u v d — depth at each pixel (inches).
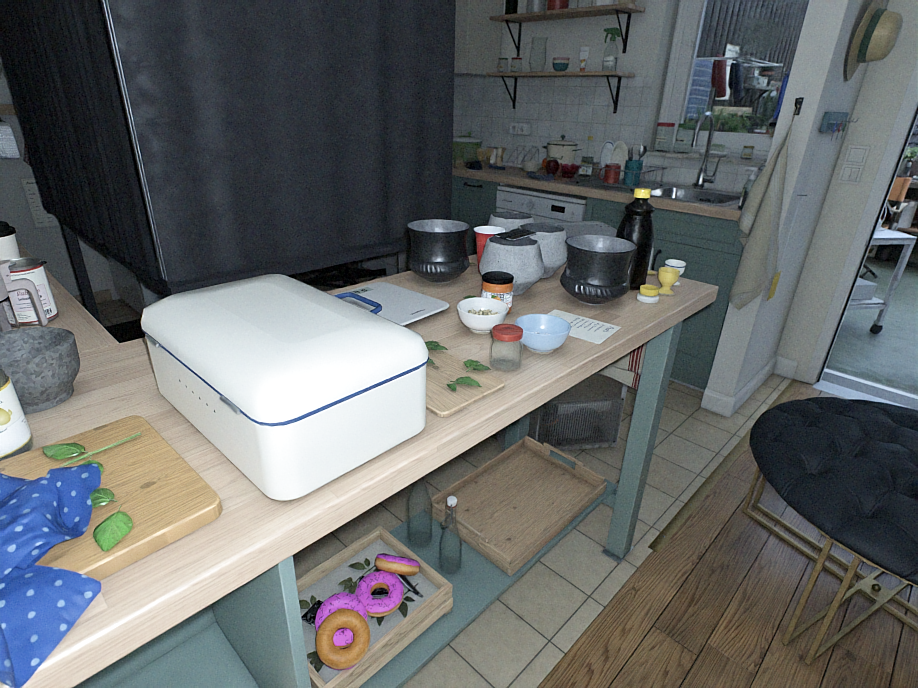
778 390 106.43
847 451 58.36
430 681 51.13
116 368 32.92
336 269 158.31
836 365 117.77
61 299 43.29
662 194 110.48
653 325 42.72
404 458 25.59
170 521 20.32
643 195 46.96
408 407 25.76
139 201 54.94
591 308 45.17
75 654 16.51
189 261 58.26
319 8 60.01
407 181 77.11
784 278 94.98
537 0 121.33
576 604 59.49
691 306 47.93
